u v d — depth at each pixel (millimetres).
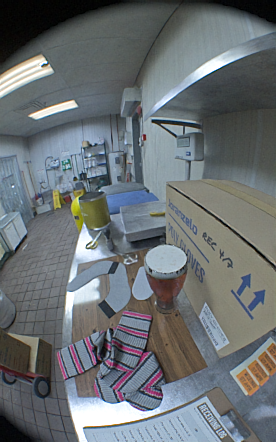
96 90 1455
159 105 346
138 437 77
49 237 2216
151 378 189
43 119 1777
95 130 3264
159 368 210
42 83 601
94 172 3726
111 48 481
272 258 111
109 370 180
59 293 1249
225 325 203
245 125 360
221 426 90
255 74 108
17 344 438
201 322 306
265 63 65
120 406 138
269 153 325
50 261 1667
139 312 339
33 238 2196
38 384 349
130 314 328
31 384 333
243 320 158
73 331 269
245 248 146
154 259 257
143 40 436
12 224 1700
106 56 607
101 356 209
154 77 821
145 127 1495
